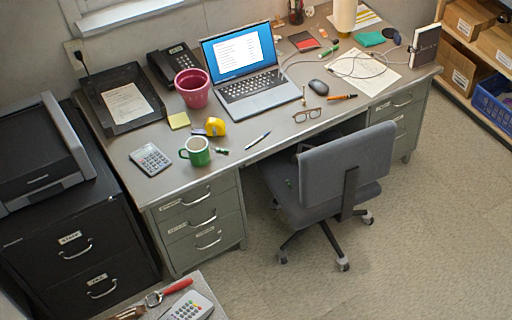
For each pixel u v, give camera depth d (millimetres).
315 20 2729
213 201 2246
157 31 2375
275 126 2240
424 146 3214
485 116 3228
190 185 2031
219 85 2350
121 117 2221
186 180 2037
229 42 2286
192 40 2516
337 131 2628
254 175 3012
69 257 2037
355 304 2542
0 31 1989
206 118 2251
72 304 2296
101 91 2319
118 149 2120
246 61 2366
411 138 2901
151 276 2498
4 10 1949
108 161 2666
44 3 2015
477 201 2968
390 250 2741
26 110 2045
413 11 3337
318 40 2624
